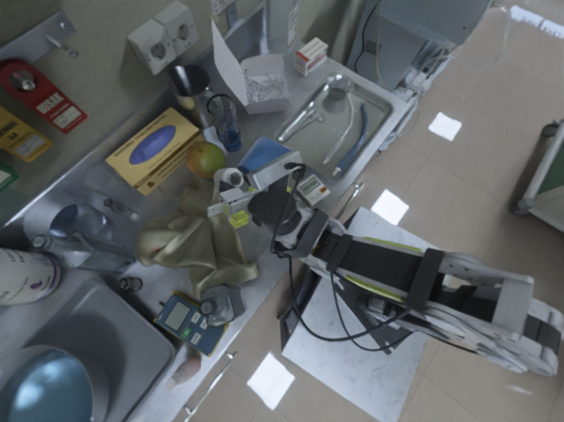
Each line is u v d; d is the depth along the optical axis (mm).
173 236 631
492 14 2160
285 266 640
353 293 648
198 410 1249
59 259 641
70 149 610
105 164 680
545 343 251
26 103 450
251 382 1289
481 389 1288
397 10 1010
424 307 273
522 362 261
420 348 618
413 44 1120
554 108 1852
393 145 1740
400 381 596
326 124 776
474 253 1509
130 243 655
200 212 678
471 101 1865
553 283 1458
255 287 624
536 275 1471
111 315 598
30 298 567
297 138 760
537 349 249
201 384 1284
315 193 679
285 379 1295
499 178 1667
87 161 632
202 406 1255
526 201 1426
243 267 602
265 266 640
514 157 1719
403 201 1610
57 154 592
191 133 687
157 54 642
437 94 1883
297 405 1260
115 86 605
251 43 857
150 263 632
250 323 1376
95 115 609
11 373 514
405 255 326
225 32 776
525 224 1569
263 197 382
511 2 2210
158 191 702
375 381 595
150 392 523
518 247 1522
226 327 564
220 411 1249
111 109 632
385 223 718
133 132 690
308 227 379
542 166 1519
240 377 1296
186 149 703
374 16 1105
